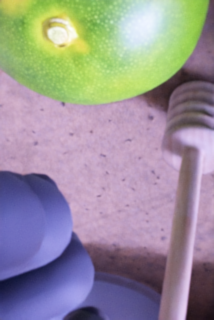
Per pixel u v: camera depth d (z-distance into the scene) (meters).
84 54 0.148
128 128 0.234
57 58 0.151
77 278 0.070
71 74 0.153
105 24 0.143
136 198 0.258
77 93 0.159
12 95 0.234
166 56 0.154
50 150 0.249
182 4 0.147
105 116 0.232
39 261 0.062
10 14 0.147
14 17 0.147
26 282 0.069
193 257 0.277
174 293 0.160
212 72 0.211
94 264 0.293
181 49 0.156
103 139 0.240
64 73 0.153
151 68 0.155
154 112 0.227
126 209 0.264
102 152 0.245
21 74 0.160
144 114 0.228
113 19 0.142
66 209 0.063
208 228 0.263
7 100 0.236
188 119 0.200
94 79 0.154
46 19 0.145
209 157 0.201
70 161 0.251
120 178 0.252
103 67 0.151
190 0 0.149
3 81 0.230
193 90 0.212
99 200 0.263
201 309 0.302
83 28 0.144
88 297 0.312
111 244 0.281
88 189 0.260
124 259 0.287
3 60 0.160
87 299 0.314
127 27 0.144
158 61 0.154
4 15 0.148
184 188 0.186
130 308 0.312
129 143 0.239
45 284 0.069
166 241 0.273
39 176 0.066
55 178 0.259
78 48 0.148
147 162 0.244
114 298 0.309
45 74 0.155
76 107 0.232
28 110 0.237
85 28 0.144
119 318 0.320
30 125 0.242
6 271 0.050
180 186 0.188
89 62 0.150
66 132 0.241
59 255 0.064
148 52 0.150
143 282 0.296
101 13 0.141
